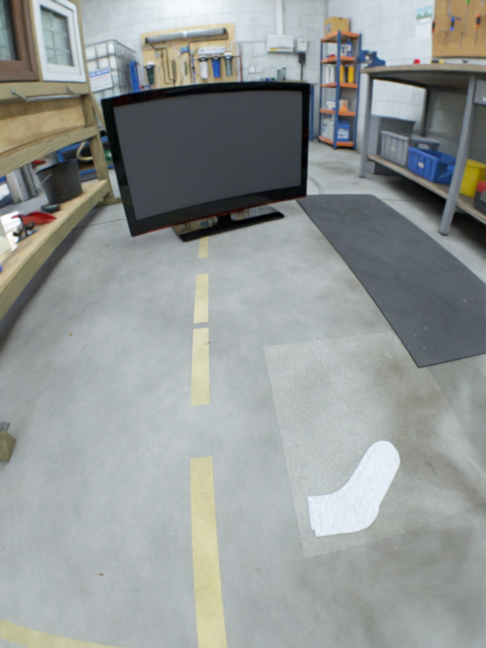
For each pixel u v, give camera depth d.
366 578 0.422
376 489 0.544
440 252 1.268
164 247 1.366
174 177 1.279
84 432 0.663
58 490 0.548
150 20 2.746
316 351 0.840
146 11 2.634
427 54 1.613
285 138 1.392
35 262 1.062
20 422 0.675
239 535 0.499
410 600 0.378
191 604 0.402
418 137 1.911
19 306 1.089
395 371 0.773
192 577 0.439
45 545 0.454
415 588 0.393
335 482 0.568
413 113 2.087
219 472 0.596
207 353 0.850
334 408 0.701
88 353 0.865
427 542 0.453
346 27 2.504
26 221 1.257
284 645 0.347
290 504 0.540
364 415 0.681
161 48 3.071
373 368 0.785
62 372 0.809
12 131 0.873
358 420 0.672
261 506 0.540
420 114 2.001
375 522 0.498
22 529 0.470
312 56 3.389
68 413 0.703
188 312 0.991
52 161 3.085
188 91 1.046
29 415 0.693
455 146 1.735
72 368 0.820
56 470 0.584
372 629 0.352
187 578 0.437
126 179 1.173
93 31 2.663
